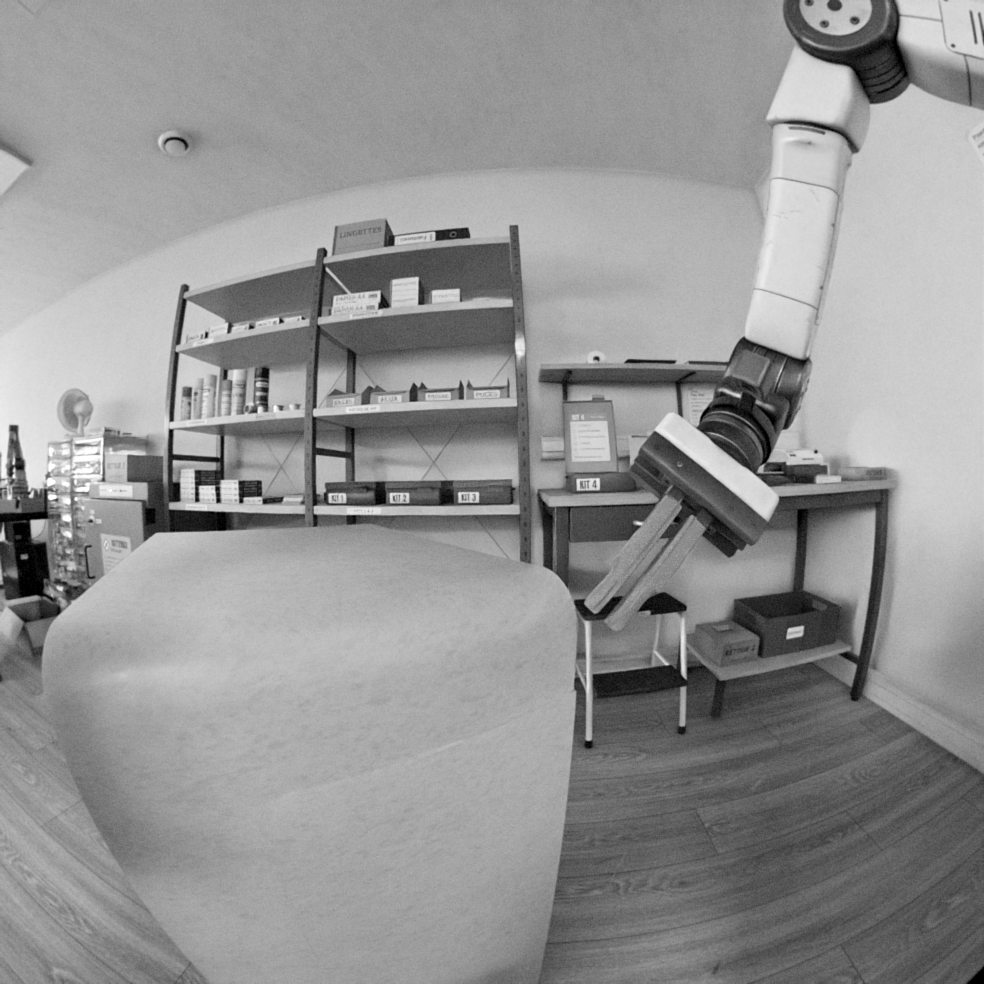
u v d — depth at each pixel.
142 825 0.124
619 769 1.032
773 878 0.455
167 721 0.149
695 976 0.281
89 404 1.892
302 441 1.928
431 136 1.598
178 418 2.024
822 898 0.332
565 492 1.320
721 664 1.266
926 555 0.859
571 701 0.310
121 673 0.144
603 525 1.129
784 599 1.516
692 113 1.291
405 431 1.875
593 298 1.804
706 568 1.714
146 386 2.065
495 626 0.276
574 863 0.674
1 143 0.664
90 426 2.128
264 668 0.189
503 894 0.262
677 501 0.270
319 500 1.718
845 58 0.119
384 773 0.212
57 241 1.597
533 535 1.803
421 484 1.429
